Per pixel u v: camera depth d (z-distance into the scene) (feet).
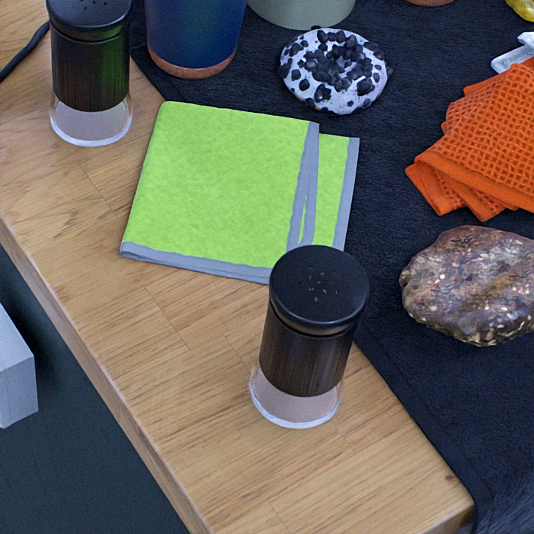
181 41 3.165
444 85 3.387
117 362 2.797
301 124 3.218
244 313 2.908
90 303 2.880
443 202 3.113
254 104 3.274
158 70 3.309
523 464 2.738
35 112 3.198
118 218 3.030
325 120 3.268
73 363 3.109
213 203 3.066
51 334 3.179
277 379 2.642
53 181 3.075
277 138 3.194
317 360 2.549
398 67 3.408
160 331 2.856
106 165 3.121
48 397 3.489
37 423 3.750
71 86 3.007
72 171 3.099
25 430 3.942
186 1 3.043
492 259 2.893
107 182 3.090
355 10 3.522
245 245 3.001
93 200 3.053
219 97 3.276
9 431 4.173
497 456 2.739
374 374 2.849
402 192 3.153
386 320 2.922
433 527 2.649
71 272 2.924
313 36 3.292
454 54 3.460
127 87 3.097
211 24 3.118
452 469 2.721
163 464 2.675
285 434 2.736
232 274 2.964
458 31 3.516
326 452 2.721
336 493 2.667
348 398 2.805
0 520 5.102
